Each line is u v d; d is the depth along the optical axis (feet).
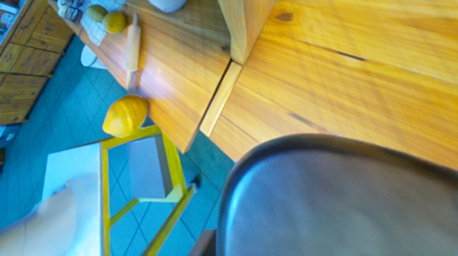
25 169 6.798
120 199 3.805
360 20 0.693
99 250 1.303
